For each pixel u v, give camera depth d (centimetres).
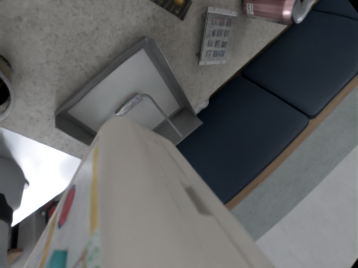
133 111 32.5
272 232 53.8
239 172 64.4
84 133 28.5
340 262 41.8
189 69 33.8
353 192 47.6
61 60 20.8
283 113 65.7
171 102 36.2
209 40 29.0
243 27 33.6
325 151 56.7
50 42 18.8
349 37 64.9
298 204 53.9
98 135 5.0
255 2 26.3
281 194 58.1
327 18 73.3
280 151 61.1
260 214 58.4
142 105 32.7
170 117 39.3
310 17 77.8
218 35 29.2
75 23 19.0
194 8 25.8
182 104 38.7
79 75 23.5
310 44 72.0
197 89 38.7
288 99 67.2
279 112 66.5
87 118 28.0
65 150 30.0
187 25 27.3
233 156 68.0
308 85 65.2
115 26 21.8
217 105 80.7
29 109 22.2
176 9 23.7
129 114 32.4
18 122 22.3
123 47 24.4
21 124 22.7
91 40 21.3
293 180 58.1
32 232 99.5
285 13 23.5
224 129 74.5
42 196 44.2
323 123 61.1
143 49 25.6
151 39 22.5
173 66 31.4
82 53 21.8
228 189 63.6
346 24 67.7
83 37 20.6
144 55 26.4
